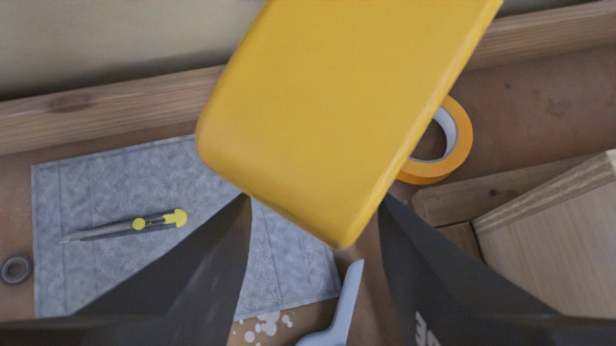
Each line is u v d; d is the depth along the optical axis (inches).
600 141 21.45
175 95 18.50
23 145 19.72
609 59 22.98
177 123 21.01
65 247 18.80
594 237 11.45
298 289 18.56
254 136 2.66
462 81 22.26
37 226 19.03
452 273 3.27
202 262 3.45
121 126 20.02
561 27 20.18
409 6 2.60
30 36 16.08
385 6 2.61
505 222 15.76
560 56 22.94
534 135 21.43
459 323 2.90
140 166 20.05
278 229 19.34
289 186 2.68
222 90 2.69
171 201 19.58
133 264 18.69
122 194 19.61
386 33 2.58
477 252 18.00
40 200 19.40
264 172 2.71
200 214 19.44
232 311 4.27
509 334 2.30
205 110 2.74
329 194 2.60
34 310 17.97
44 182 19.67
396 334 18.30
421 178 19.51
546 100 22.07
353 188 2.56
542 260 13.96
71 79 19.03
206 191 19.78
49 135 19.38
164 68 19.74
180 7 16.34
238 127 2.68
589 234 11.61
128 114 19.14
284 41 2.63
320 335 17.02
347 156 2.56
